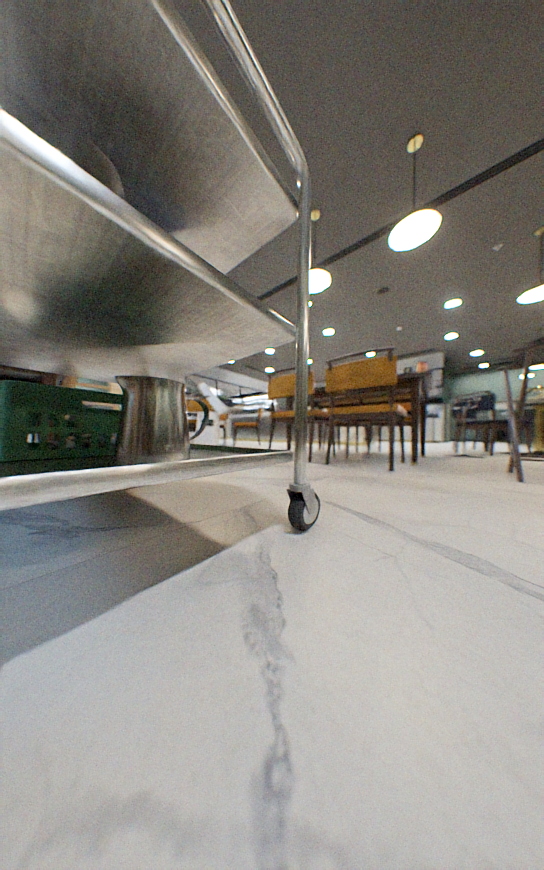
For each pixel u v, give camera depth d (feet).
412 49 4.374
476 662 0.606
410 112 5.226
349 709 0.499
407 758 0.424
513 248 8.950
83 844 0.332
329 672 0.576
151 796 0.376
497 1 3.882
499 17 4.030
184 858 0.322
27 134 0.516
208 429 6.841
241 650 0.632
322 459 5.628
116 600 0.814
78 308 1.133
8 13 0.766
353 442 13.250
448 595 0.861
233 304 1.081
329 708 0.500
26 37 0.813
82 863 0.317
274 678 0.560
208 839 0.337
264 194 1.334
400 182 6.670
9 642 0.647
